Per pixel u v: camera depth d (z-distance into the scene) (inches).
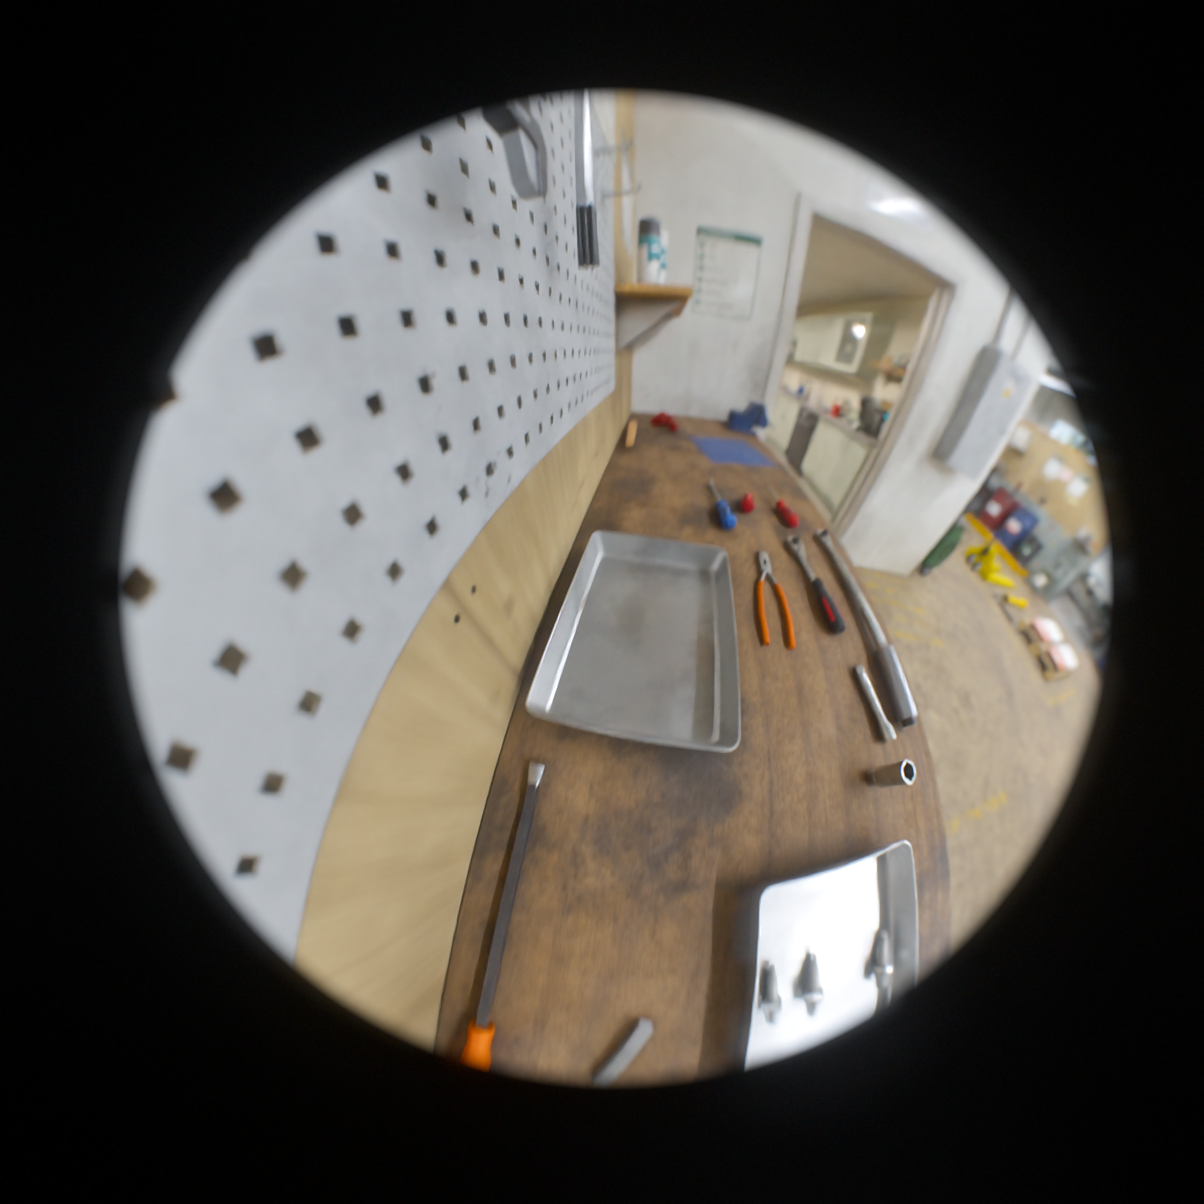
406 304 2.68
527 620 13.33
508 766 10.13
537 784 9.23
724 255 23.92
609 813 8.97
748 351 36.74
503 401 7.06
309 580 2.59
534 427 9.58
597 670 13.31
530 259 5.39
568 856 7.71
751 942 4.47
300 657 2.43
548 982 3.85
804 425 98.84
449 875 5.75
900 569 65.69
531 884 6.79
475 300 4.26
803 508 24.65
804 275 55.13
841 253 30.52
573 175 4.47
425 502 5.00
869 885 4.89
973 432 24.79
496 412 6.87
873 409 58.55
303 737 2.26
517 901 6.22
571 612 14.84
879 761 8.83
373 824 3.61
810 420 92.99
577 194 3.99
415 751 5.55
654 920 5.86
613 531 21.14
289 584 2.57
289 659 2.24
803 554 18.60
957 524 49.93
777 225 17.08
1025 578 67.25
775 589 16.84
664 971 4.26
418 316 3.07
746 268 24.81
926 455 37.74
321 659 2.81
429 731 6.22
